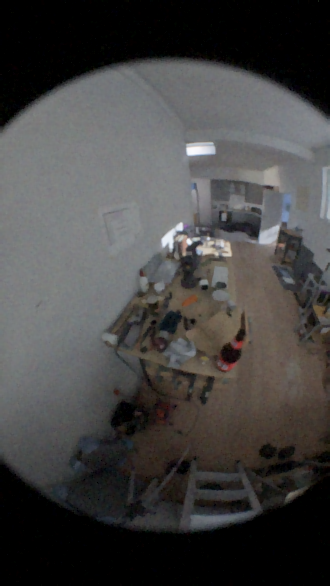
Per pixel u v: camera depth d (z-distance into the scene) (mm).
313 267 1747
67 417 380
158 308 790
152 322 776
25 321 288
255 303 1904
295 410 637
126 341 696
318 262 1597
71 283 491
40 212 272
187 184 2045
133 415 952
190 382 550
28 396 225
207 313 794
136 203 824
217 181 4361
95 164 399
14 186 123
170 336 703
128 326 668
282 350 1230
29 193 194
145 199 920
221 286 913
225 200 4869
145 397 1110
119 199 658
